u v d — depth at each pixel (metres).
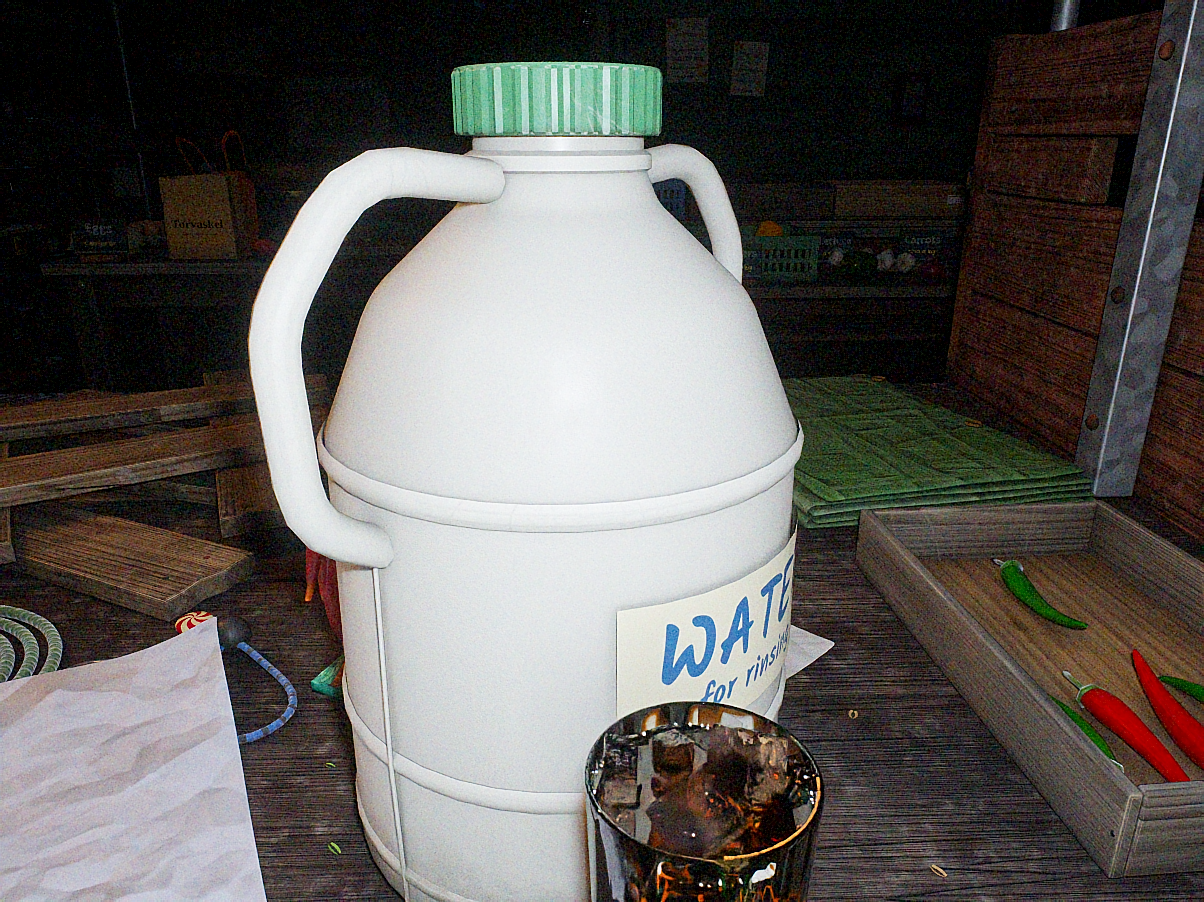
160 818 0.443
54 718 0.510
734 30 5.230
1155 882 0.406
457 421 0.299
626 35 5.214
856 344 5.105
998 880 0.408
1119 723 0.483
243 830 0.434
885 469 0.818
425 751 0.340
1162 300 0.771
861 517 0.687
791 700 0.537
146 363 4.695
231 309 6.151
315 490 0.287
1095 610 0.627
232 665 0.576
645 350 0.300
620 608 0.308
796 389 1.078
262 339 0.265
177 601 0.626
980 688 0.514
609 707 0.320
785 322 3.474
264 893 0.398
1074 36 0.923
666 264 0.320
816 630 0.614
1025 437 1.005
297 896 0.399
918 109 5.338
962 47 5.315
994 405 1.106
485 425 0.296
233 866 0.413
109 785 0.466
